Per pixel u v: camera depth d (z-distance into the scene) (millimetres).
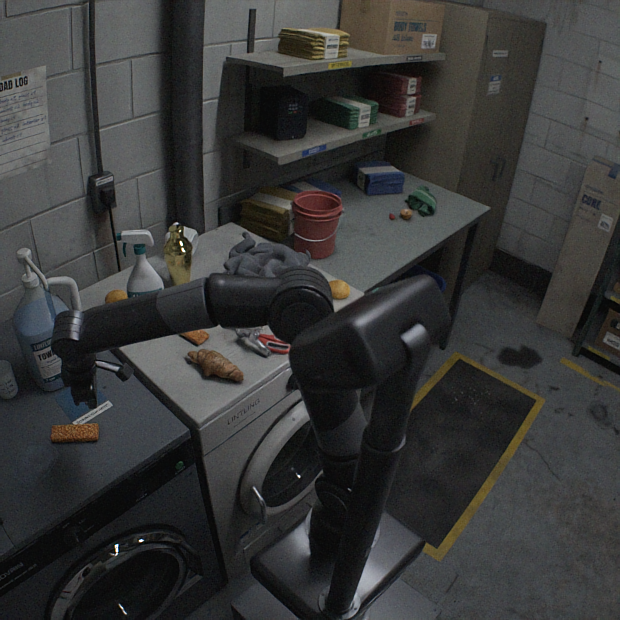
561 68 2696
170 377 1221
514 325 3176
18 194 1260
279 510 1601
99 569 966
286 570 1004
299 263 1615
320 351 482
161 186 1696
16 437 992
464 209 2356
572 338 3121
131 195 1610
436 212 2292
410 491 2128
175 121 1537
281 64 1522
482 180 2774
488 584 1768
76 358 785
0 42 989
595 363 2934
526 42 2460
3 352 1201
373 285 1770
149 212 1705
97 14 1180
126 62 1346
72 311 787
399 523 1127
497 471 2241
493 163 2740
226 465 1300
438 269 2818
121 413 1107
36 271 931
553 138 2945
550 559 1857
